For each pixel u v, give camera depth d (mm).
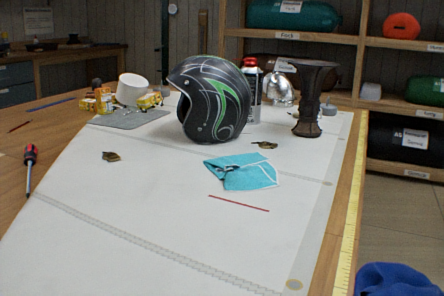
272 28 3044
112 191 805
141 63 4212
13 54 2915
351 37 2710
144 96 1543
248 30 3013
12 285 496
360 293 1556
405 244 2012
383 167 2902
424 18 2949
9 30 3349
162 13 3885
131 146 1093
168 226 677
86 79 4525
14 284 498
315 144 1164
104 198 771
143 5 3979
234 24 3644
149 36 4066
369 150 2964
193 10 3769
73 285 508
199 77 1054
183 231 663
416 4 2942
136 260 574
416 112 2677
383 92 3274
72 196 773
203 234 656
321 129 1269
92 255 580
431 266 1812
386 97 3017
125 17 4116
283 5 2946
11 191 780
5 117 1381
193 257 589
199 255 595
